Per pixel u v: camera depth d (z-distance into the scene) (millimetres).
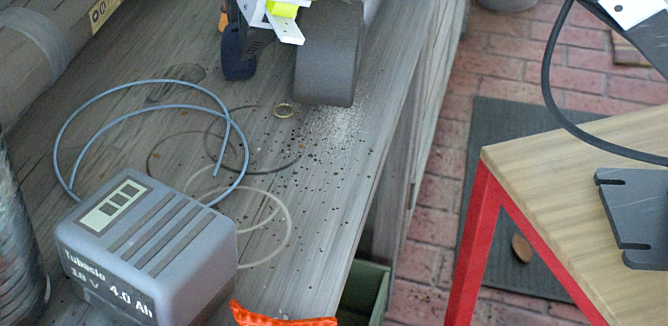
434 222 1685
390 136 715
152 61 809
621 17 627
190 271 500
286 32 644
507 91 2032
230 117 735
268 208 642
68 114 745
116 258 506
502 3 2308
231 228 528
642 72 2081
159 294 487
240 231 621
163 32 851
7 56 647
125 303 521
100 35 850
